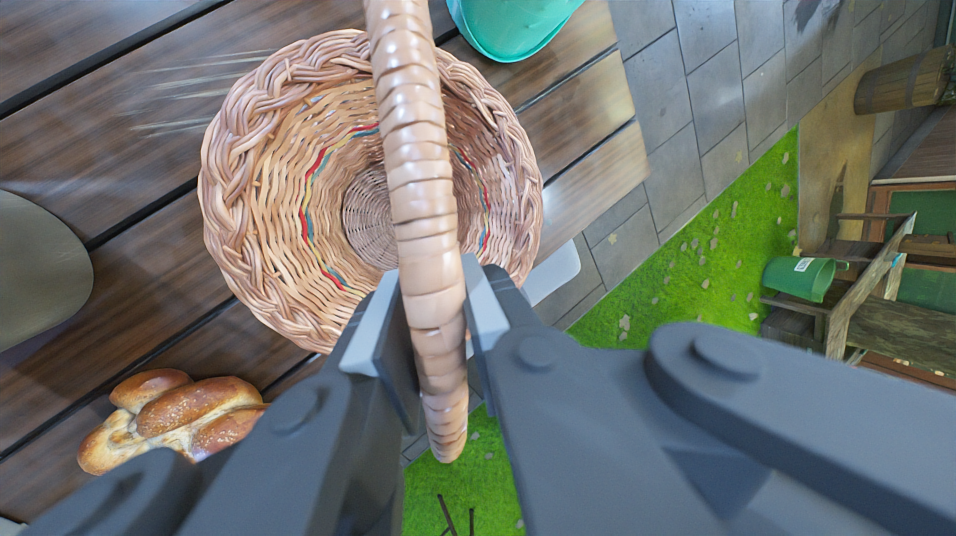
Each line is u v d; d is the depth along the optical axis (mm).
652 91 1346
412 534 1495
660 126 1422
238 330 288
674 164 1532
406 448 1331
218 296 274
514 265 205
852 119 2225
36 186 210
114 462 232
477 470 1564
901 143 2797
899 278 2445
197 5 220
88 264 228
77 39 200
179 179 242
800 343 2266
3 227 180
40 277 192
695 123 1516
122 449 238
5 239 178
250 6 231
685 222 1696
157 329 262
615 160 421
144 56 215
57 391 244
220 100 239
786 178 2035
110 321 247
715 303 2092
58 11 193
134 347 258
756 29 1521
